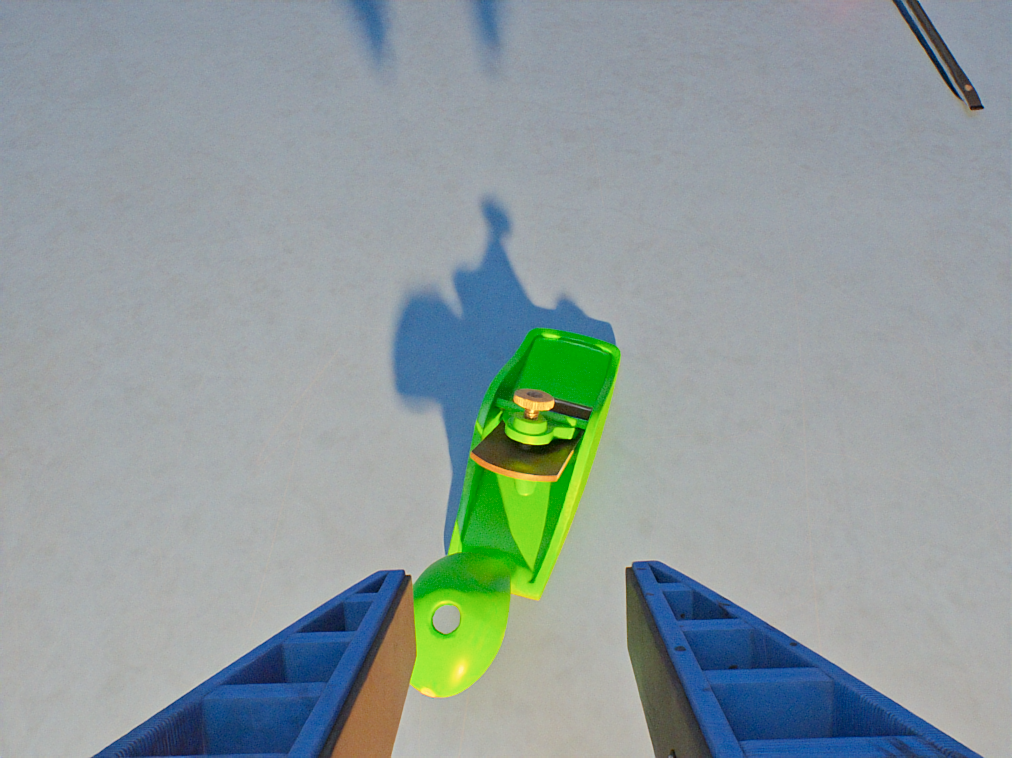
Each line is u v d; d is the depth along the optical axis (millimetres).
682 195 288
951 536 208
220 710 76
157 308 275
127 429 246
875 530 210
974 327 246
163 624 209
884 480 218
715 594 98
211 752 77
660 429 233
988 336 243
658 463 226
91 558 222
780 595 202
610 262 272
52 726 196
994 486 215
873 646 193
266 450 238
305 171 311
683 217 282
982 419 227
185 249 291
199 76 354
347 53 356
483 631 161
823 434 228
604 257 274
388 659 94
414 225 289
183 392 253
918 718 66
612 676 194
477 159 308
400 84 340
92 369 261
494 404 221
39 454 243
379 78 343
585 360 245
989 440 223
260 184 309
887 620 197
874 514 213
